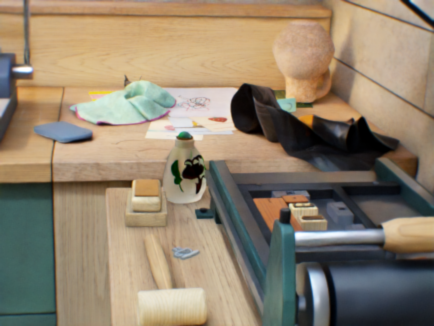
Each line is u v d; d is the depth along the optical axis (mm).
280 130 1402
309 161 1375
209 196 1300
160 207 1158
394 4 1523
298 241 682
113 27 1858
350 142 1456
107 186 1366
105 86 1897
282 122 1407
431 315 691
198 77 1925
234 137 1501
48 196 1361
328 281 699
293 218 1028
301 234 684
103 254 1403
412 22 1438
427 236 691
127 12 1844
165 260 1006
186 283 991
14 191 1349
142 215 1158
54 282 1411
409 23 1476
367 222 1024
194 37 1894
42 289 1411
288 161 1381
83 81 1885
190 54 1905
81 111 1601
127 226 1161
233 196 1081
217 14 1877
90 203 1371
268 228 993
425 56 1385
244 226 980
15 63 1624
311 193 1144
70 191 1359
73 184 1356
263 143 1468
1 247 1376
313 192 1144
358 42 1737
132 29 1866
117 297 948
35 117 1596
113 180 1344
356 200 1150
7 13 1812
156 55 1893
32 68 1567
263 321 746
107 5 1854
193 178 1249
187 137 1249
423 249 695
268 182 1215
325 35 1732
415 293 689
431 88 1362
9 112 1516
